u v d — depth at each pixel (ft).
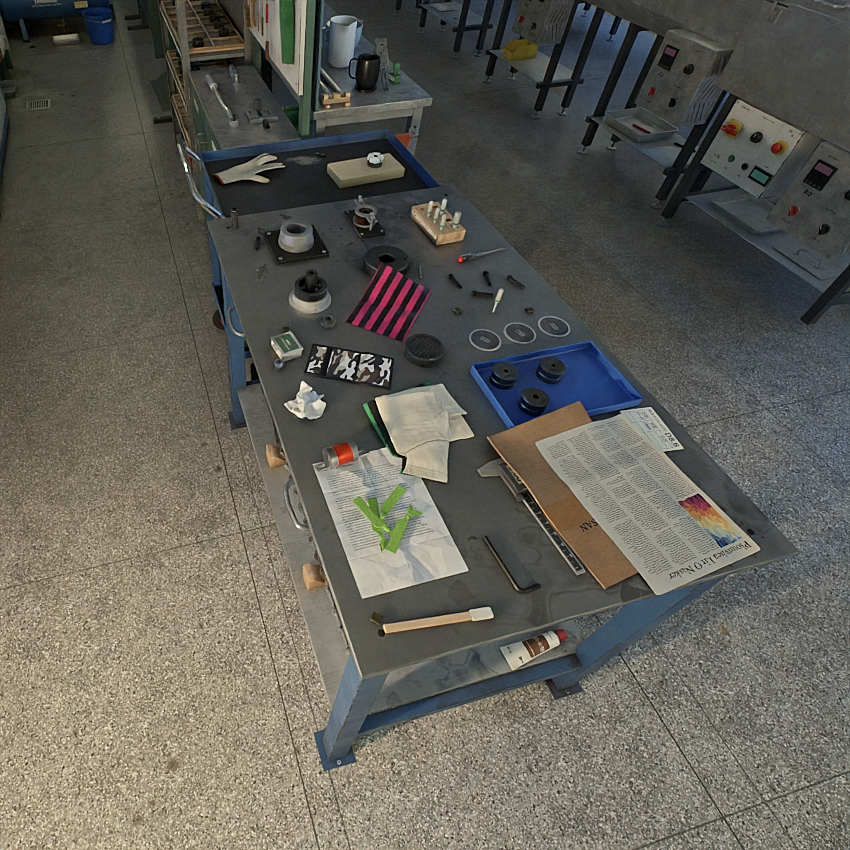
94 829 4.461
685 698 5.028
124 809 4.542
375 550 3.038
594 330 8.209
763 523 3.124
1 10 16.125
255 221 5.193
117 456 6.822
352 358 3.990
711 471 3.351
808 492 6.398
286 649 5.335
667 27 9.307
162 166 11.634
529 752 4.770
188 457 6.801
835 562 5.849
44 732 4.905
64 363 7.879
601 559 2.982
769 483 6.480
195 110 8.337
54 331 8.321
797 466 6.629
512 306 4.360
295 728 4.904
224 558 5.943
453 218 5.001
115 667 5.247
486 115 13.095
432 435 3.493
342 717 3.731
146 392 7.502
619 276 9.043
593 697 5.040
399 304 4.369
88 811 4.537
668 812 4.494
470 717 4.946
